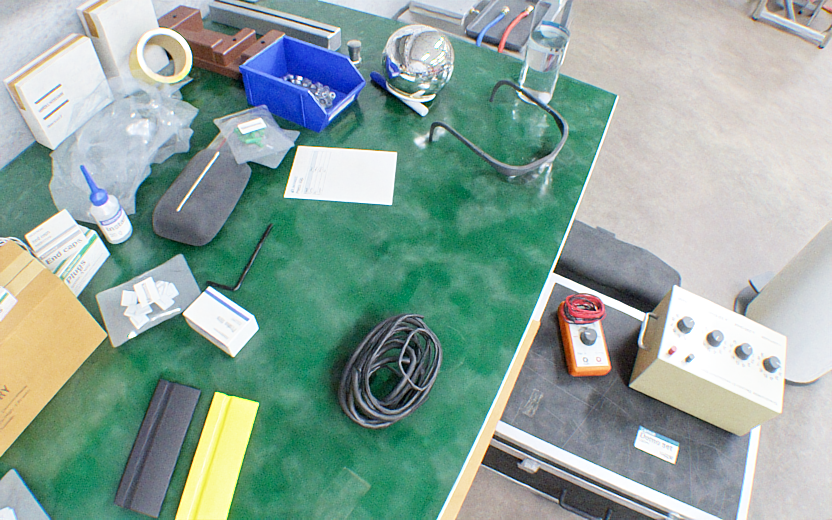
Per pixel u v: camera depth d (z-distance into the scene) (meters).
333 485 0.486
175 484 0.475
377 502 0.478
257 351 0.568
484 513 1.194
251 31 0.874
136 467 0.470
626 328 1.188
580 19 2.667
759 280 1.549
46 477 0.464
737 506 0.933
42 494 0.454
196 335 0.575
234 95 0.838
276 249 0.652
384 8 1.771
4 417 0.456
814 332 1.236
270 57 0.815
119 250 0.640
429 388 0.513
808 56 2.733
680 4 2.951
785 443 1.294
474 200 0.715
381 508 0.474
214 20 0.985
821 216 1.864
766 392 0.917
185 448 0.497
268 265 0.637
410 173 0.741
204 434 0.494
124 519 0.449
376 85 0.864
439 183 0.731
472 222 0.691
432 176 0.739
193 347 0.566
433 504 0.478
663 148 2.036
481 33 1.634
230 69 0.850
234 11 0.941
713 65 2.507
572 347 1.109
